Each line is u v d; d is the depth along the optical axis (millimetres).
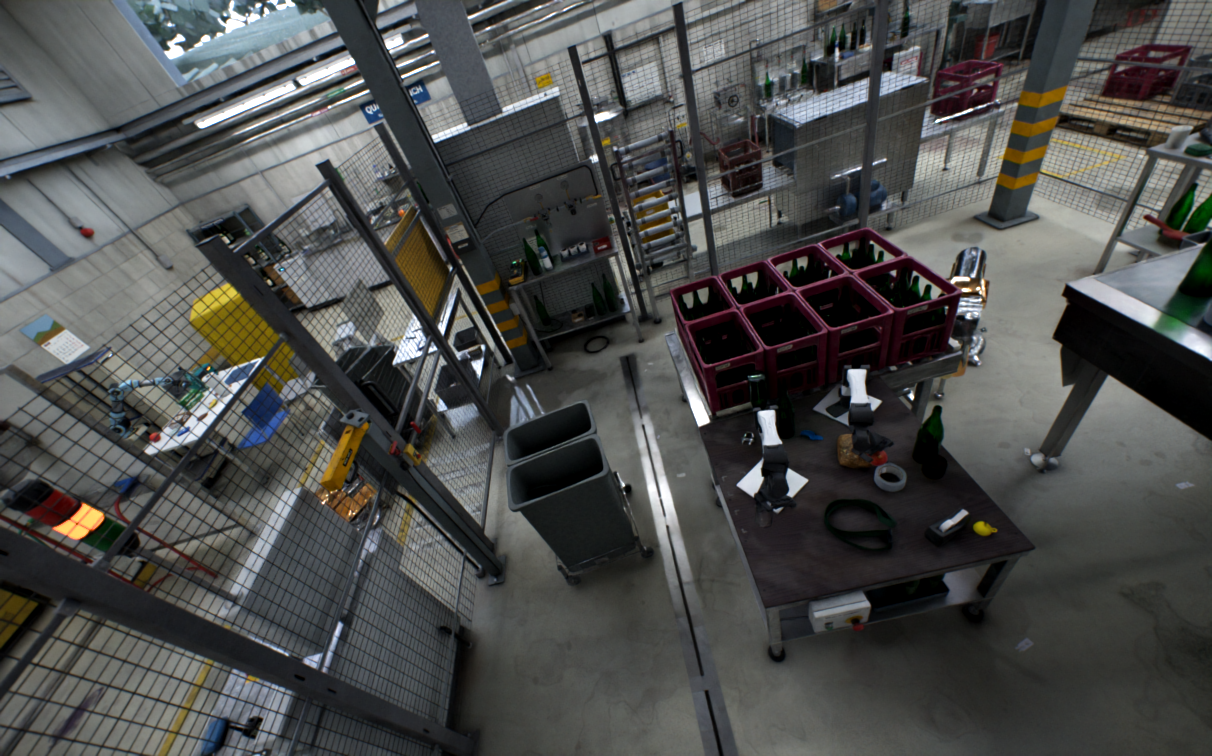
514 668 2404
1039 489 2266
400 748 1894
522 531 3032
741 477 2092
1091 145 4283
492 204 3675
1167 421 2317
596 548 2454
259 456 4737
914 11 6138
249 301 1705
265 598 1421
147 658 3212
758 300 2438
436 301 3435
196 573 3709
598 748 2041
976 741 1704
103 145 5685
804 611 1999
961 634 1946
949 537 1625
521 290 4065
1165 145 2578
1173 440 2245
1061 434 2142
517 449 2537
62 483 3284
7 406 2815
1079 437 2390
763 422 1696
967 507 1707
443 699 2107
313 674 1471
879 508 1802
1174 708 1617
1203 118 3829
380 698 1714
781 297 2411
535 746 2119
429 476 2489
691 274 4013
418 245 3406
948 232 3980
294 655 1663
